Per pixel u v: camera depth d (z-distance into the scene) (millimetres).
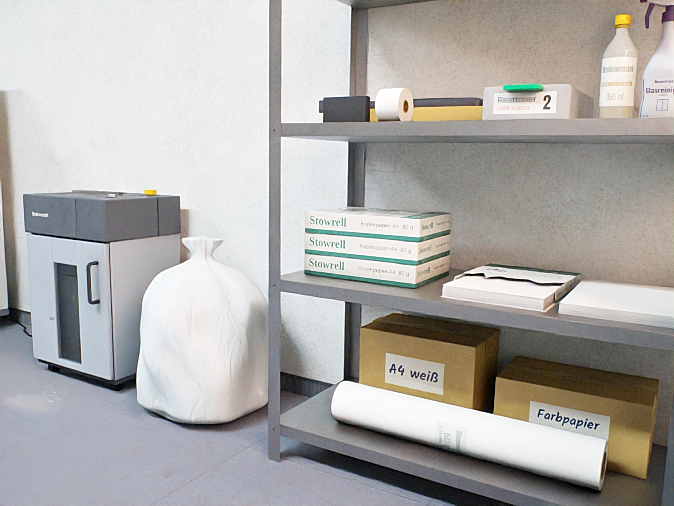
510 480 1257
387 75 1681
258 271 1995
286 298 1950
